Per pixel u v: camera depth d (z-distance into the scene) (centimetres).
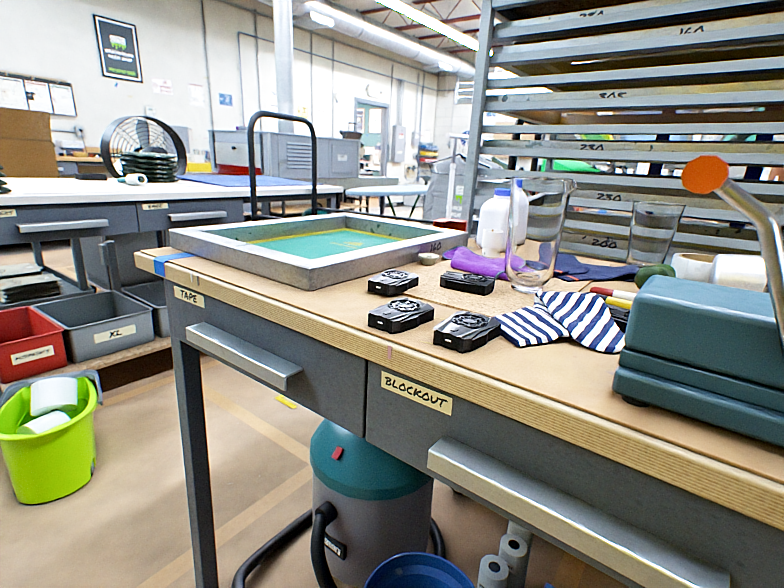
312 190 244.3
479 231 100.7
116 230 174.1
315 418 186.2
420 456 52.3
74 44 469.4
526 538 109.3
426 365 46.3
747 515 31.7
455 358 45.7
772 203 86.2
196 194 194.7
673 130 91.6
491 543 130.7
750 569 34.0
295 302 60.0
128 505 137.9
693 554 36.1
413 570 85.0
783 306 30.7
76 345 179.9
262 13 629.3
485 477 43.2
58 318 207.1
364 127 1165.1
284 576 117.5
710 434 35.2
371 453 100.8
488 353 47.4
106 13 485.6
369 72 826.3
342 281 70.2
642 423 36.1
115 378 210.0
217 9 578.2
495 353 47.5
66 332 178.9
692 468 33.0
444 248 95.1
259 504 140.2
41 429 144.7
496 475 43.5
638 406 38.5
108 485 145.5
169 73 547.9
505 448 44.8
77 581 114.4
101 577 115.5
